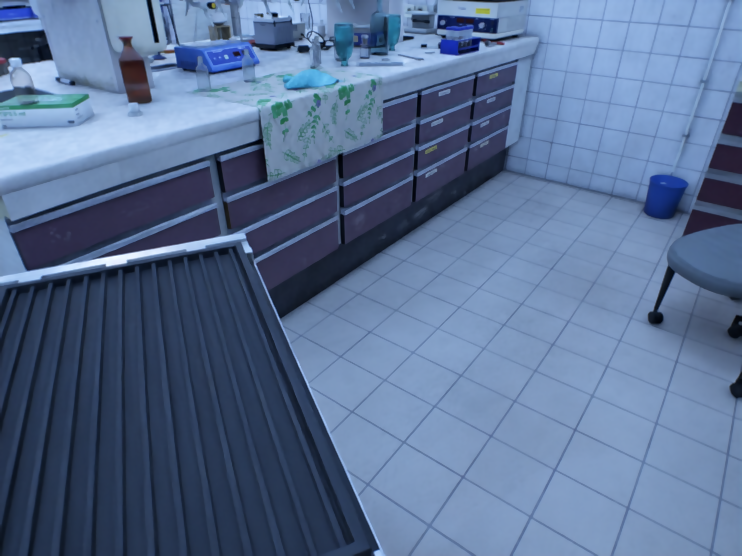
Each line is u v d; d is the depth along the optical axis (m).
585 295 2.224
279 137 1.577
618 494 1.379
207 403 0.486
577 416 1.623
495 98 2.865
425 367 1.823
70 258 1.211
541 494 1.383
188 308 0.621
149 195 1.310
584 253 2.548
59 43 1.759
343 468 0.474
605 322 2.053
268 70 2.008
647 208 2.935
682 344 1.934
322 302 2.173
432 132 2.408
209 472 0.419
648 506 1.347
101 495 0.400
